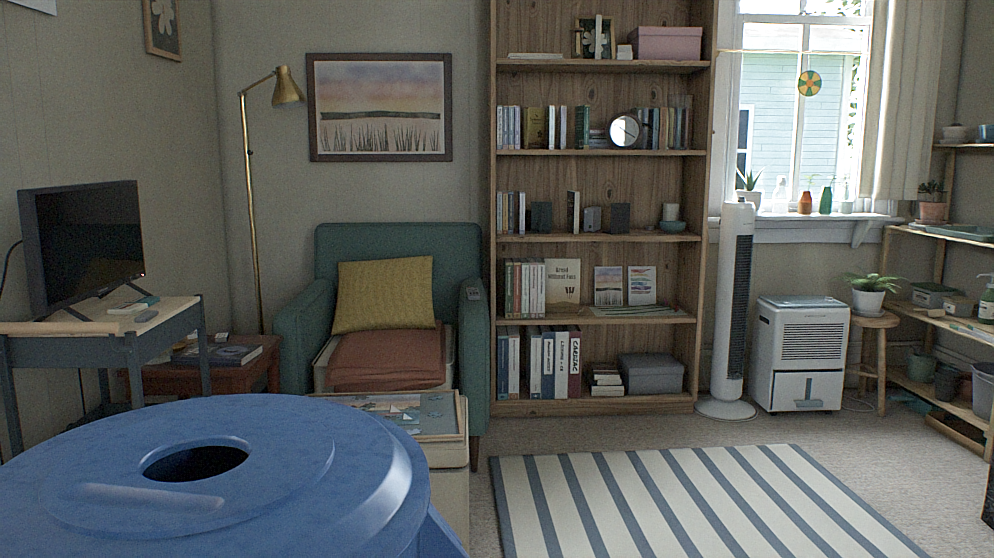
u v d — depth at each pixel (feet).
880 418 9.260
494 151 8.562
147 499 2.407
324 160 9.443
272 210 9.594
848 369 10.430
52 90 5.495
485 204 9.726
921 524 6.576
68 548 2.114
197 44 8.563
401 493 2.633
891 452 8.196
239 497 2.391
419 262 8.949
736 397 9.386
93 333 4.195
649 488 7.328
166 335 4.974
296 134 9.415
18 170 5.066
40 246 4.251
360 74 9.262
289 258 9.734
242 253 9.687
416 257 9.050
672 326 10.092
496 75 9.294
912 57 9.029
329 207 9.626
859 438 8.614
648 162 9.618
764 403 9.374
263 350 6.485
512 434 8.791
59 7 5.576
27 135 5.173
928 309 9.192
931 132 9.380
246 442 2.860
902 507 6.905
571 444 8.490
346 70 9.243
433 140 9.478
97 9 6.176
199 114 8.642
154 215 7.371
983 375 8.089
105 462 2.646
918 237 10.134
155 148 7.395
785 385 9.168
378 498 2.495
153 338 4.762
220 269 9.381
